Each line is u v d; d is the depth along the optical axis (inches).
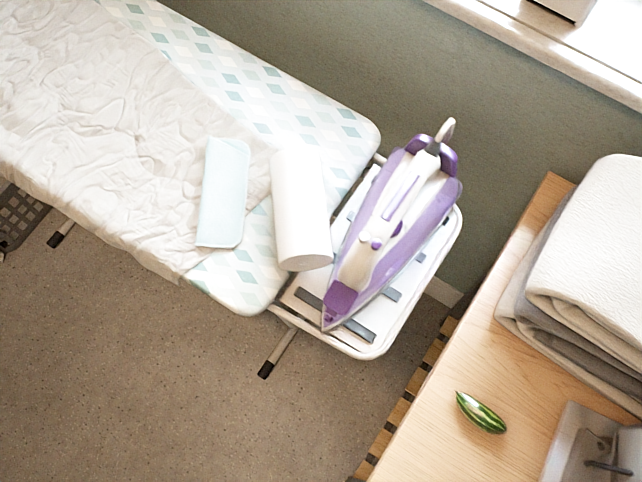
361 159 36.33
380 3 35.85
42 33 38.64
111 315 68.65
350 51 41.35
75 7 39.35
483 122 39.61
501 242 51.54
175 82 37.59
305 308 34.23
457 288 65.43
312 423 65.30
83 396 65.66
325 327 32.67
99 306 68.96
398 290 34.71
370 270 30.11
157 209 34.85
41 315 68.46
